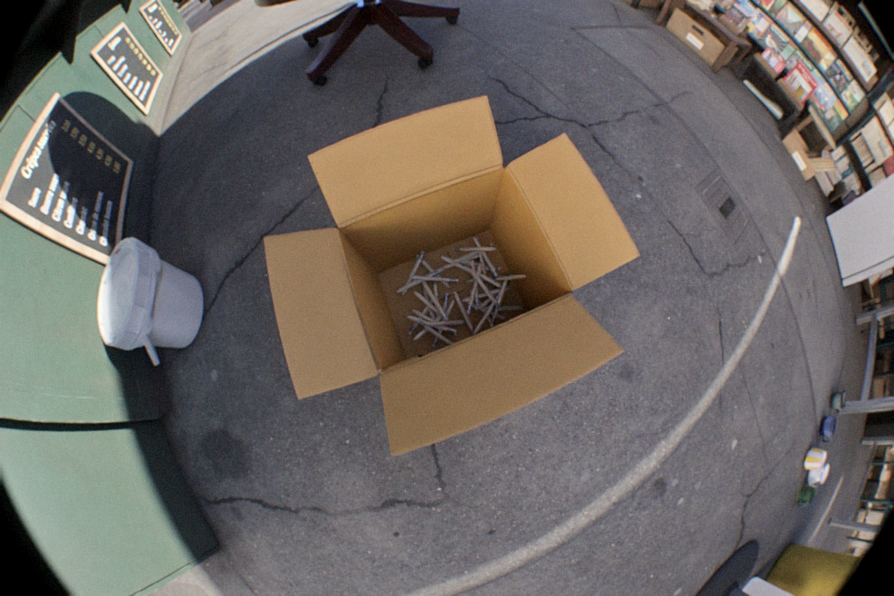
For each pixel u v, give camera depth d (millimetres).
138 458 321
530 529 441
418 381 292
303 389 258
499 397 253
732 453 444
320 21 926
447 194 407
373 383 529
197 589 288
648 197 636
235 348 542
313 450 489
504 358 289
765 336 526
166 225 639
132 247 361
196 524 364
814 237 628
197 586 295
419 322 500
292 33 911
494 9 905
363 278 426
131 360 414
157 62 728
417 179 367
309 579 386
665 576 351
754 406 473
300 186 648
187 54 1072
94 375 263
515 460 486
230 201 647
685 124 730
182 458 452
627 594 350
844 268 528
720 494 412
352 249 420
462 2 928
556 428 501
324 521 442
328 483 470
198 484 436
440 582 403
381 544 432
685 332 543
